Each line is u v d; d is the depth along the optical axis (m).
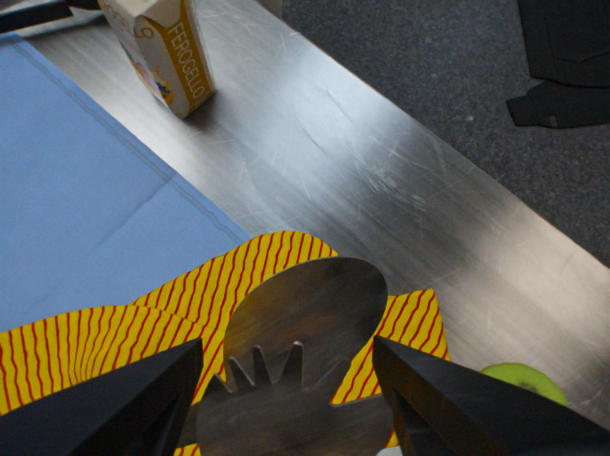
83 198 0.306
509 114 1.347
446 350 0.274
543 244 0.314
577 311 0.301
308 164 0.323
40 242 0.296
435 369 0.107
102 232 0.300
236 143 0.325
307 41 0.354
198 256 0.298
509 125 1.335
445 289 0.301
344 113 0.336
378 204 0.316
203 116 0.330
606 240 1.243
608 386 0.288
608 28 1.446
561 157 1.313
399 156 0.328
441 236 0.312
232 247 0.301
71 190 0.307
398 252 0.307
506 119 1.341
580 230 1.248
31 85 0.329
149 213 0.305
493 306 0.299
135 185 0.311
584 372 0.289
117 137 0.321
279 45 0.351
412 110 1.334
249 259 0.297
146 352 0.266
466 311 0.297
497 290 0.302
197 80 0.299
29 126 0.320
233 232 0.304
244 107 0.334
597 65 1.401
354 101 0.340
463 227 0.314
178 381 0.117
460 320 0.295
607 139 1.339
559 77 1.376
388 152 0.329
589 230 1.250
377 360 0.137
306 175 0.320
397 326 0.282
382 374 0.133
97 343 0.266
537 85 1.375
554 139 1.329
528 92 1.366
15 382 0.268
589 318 0.300
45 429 0.075
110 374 0.103
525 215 0.320
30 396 0.266
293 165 0.322
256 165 0.320
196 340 0.135
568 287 0.306
